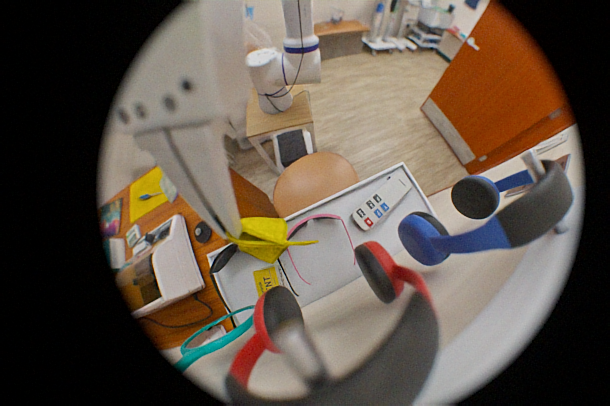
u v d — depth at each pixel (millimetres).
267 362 128
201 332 148
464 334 66
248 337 209
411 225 169
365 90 1898
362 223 320
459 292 116
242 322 152
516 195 203
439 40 2301
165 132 62
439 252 144
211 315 313
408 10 1732
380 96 1882
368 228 317
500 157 1193
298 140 1278
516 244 75
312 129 849
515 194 208
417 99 1940
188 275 301
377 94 1891
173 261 278
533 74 633
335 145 1579
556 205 61
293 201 823
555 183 63
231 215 114
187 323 298
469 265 143
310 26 460
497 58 810
